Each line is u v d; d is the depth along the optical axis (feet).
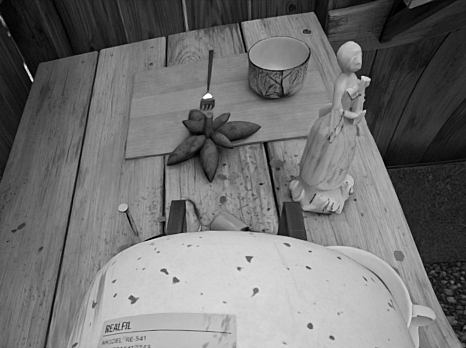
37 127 2.178
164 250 0.253
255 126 1.633
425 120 3.483
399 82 3.175
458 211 3.309
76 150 1.973
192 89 1.961
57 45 2.541
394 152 3.878
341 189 1.337
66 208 1.761
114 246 1.563
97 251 1.572
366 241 1.283
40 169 1.966
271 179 1.587
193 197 1.593
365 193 1.384
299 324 0.191
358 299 0.208
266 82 1.650
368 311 0.204
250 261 0.224
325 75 1.782
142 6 2.475
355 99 1.031
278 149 1.611
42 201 1.830
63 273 1.557
